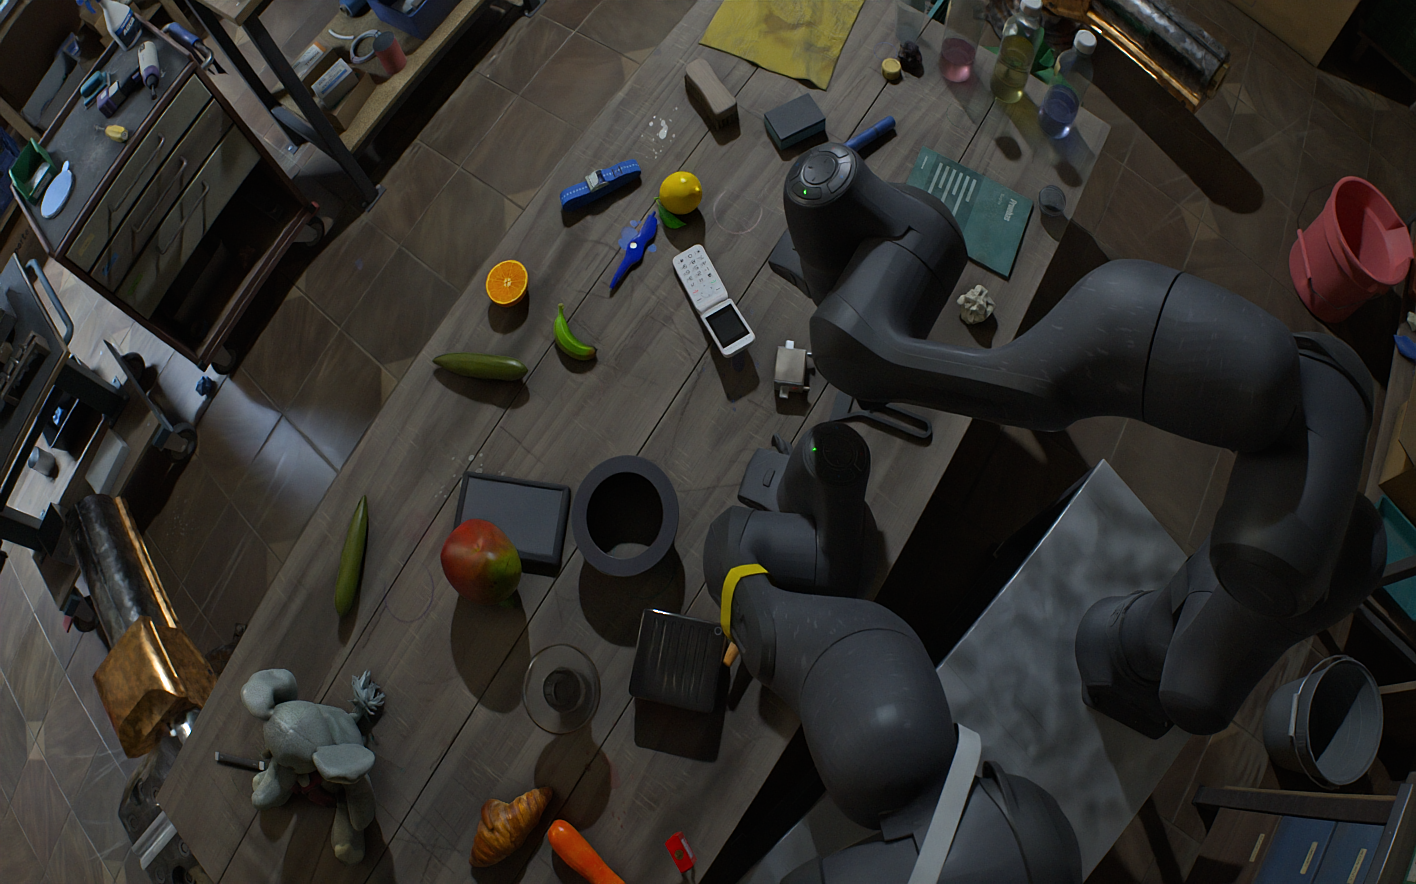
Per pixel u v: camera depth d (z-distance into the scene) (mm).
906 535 1079
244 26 1527
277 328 2165
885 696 487
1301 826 1115
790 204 688
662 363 1183
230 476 2042
